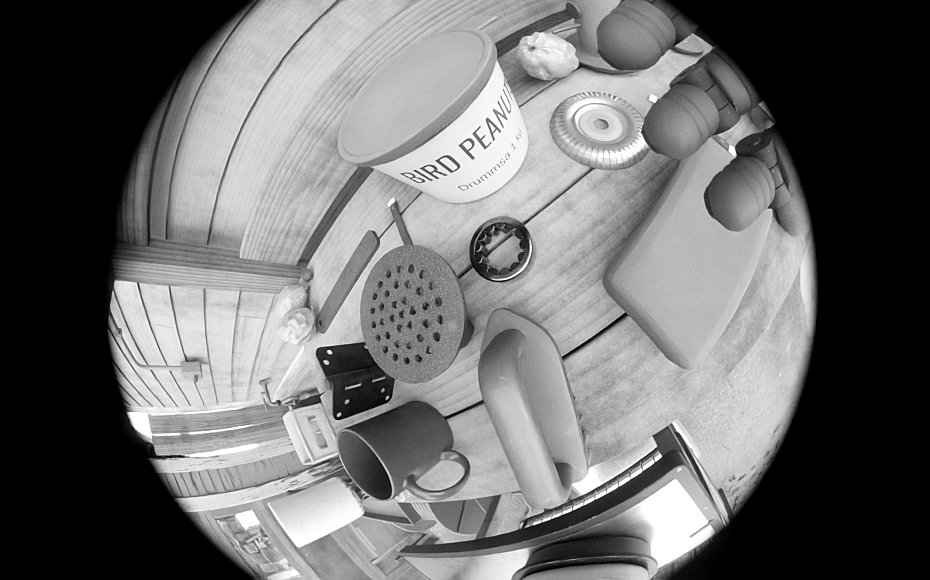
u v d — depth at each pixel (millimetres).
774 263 69
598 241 172
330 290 350
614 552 77
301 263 448
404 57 140
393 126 128
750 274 69
